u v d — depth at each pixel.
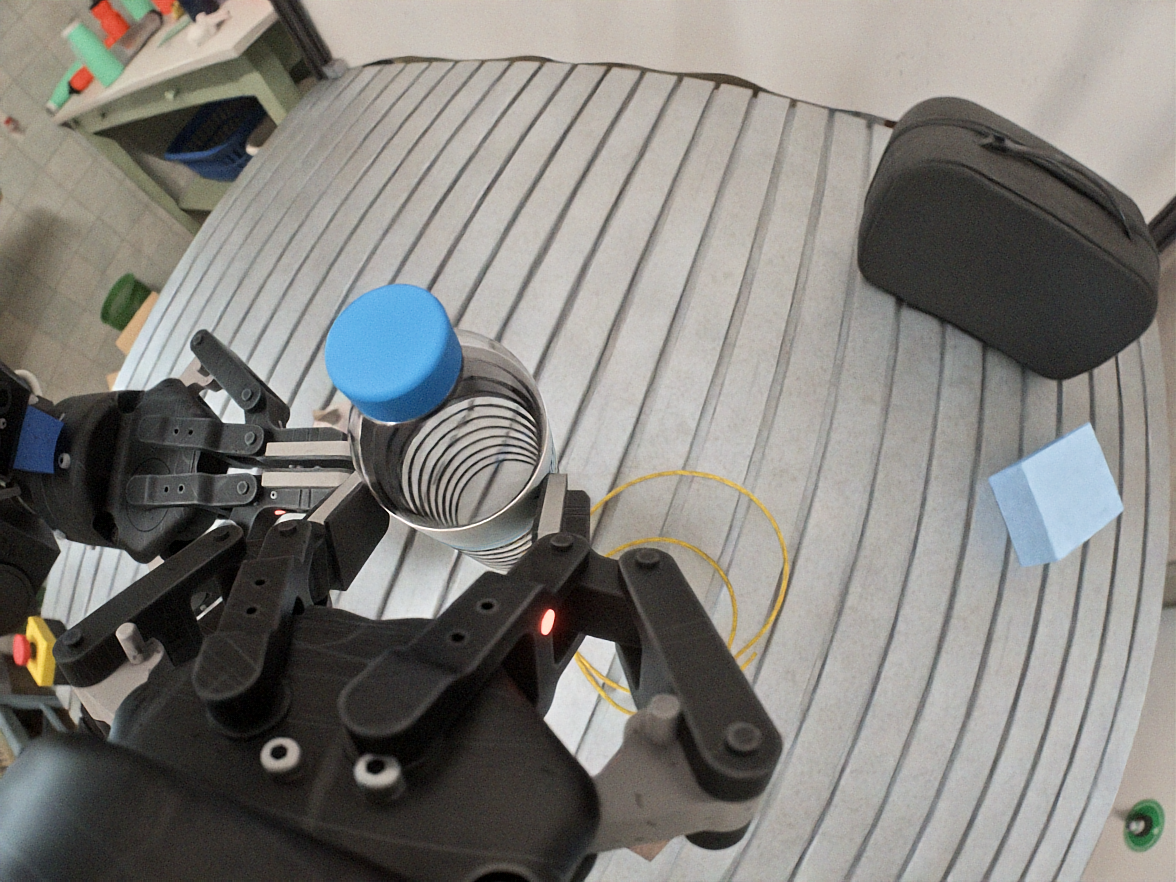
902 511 0.356
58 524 0.145
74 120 0.861
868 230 0.360
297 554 0.101
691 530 0.374
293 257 0.520
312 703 0.065
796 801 0.300
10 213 0.822
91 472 0.146
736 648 0.344
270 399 0.180
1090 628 0.294
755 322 0.419
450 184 0.519
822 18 0.390
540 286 0.456
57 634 0.387
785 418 0.391
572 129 0.521
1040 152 0.224
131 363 0.523
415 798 0.052
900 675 0.318
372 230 0.512
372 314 0.094
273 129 1.158
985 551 0.335
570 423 0.412
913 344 0.396
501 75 0.586
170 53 0.626
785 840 0.290
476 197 0.504
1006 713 0.290
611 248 0.460
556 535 0.112
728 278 0.436
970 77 0.375
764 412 0.396
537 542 0.112
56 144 0.886
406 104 0.587
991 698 0.297
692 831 0.061
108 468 0.156
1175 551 0.572
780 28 0.427
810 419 0.388
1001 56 0.329
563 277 0.456
